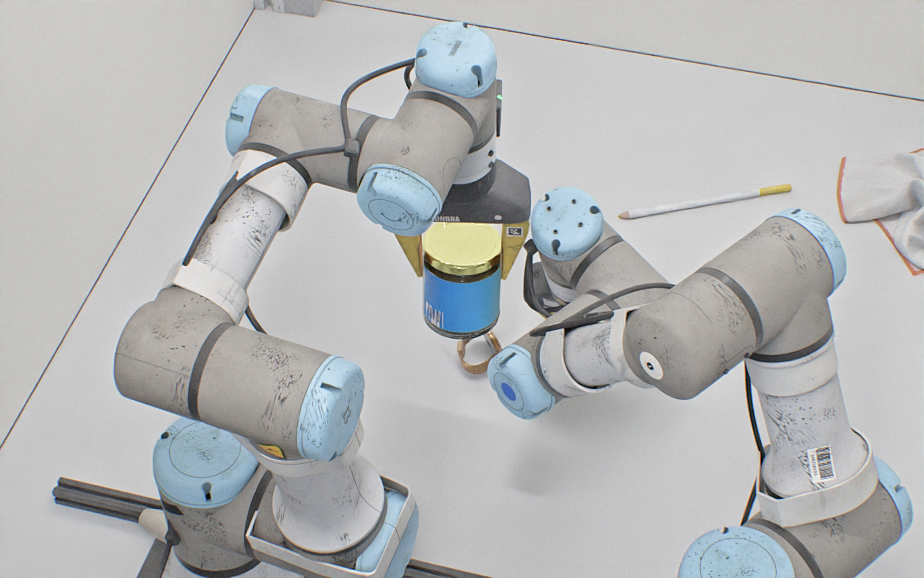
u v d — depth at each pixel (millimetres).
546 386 1491
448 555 1699
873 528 1460
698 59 2160
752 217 1988
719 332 1312
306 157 1386
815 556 1433
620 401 1818
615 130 2088
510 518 1726
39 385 1850
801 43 2099
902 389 1820
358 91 2144
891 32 2052
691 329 1304
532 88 2140
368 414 1815
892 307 1895
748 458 1767
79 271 1899
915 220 1944
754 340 1334
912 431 1784
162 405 1302
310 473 1324
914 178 2012
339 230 1989
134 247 1979
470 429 1799
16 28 1660
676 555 1693
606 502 1735
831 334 1390
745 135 2077
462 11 2211
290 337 1886
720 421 1798
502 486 1751
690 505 1731
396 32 2215
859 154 2042
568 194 1572
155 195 2033
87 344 1886
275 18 2239
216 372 1273
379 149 1368
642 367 1340
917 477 1747
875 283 1918
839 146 2061
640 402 1817
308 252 1968
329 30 2221
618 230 1979
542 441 1787
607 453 1775
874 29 2056
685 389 1320
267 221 1365
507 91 2137
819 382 1394
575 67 2164
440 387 1836
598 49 2185
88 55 1819
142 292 1934
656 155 2058
